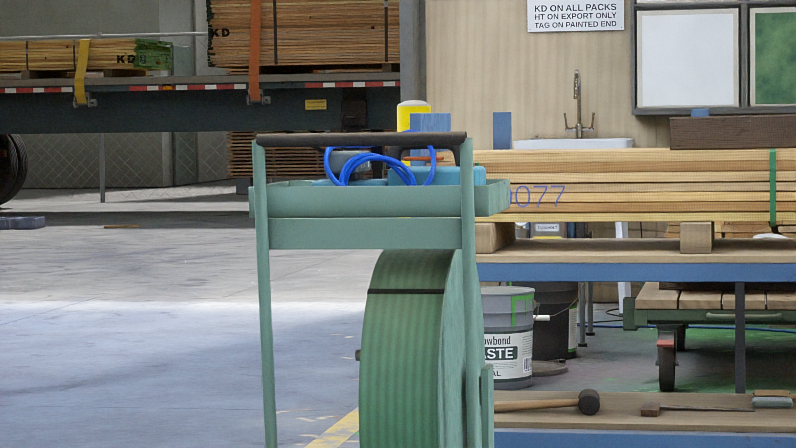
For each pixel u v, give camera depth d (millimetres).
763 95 9182
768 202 4891
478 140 9755
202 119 19088
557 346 7451
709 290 6821
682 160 4923
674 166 4928
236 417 6161
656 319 6530
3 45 18886
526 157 5000
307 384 6899
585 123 9646
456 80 9758
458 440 3709
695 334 8273
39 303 10109
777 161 4878
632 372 7092
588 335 8286
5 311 9709
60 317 9374
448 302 3592
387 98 18717
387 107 18722
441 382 3507
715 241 5317
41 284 11283
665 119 9568
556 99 9667
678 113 9259
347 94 18780
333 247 3544
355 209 3552
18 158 21142
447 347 3578
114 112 19259
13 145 21036
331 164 3743
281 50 18315
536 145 9080
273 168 24541
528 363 6730
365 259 12887
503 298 6640
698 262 4817
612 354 7629
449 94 9770
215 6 18417
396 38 18098
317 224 3547
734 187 4908
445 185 3715
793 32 9137
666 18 9247
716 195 4917
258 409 6325
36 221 17071
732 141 4969
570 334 7485
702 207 4923
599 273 4866
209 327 8829
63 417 6213
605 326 8587
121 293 10623
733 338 8107
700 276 4818
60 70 19081
